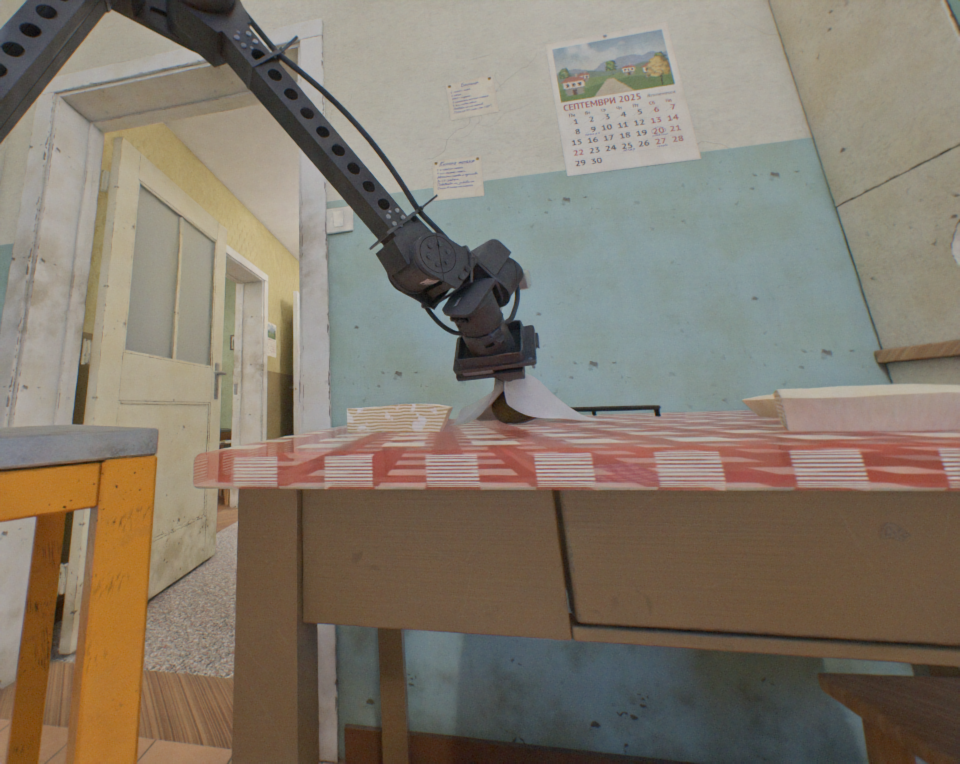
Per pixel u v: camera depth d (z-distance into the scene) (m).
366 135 0.447
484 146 1.082
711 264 0.914
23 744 0.410
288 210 3.400
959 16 0.663
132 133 2.074
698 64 1.014
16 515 0.183
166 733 0.938
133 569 0.207
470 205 1.055
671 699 0.772
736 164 0.948
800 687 0.740
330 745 0.854
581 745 0.784
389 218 0.452
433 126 1.124
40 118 1.416
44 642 0.434
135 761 0.194
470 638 0.856
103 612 0.196
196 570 1.923
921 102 0.720
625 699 0.785
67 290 1.408
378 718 0.859
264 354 3.417
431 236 0.452
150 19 0.446
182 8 0.412
